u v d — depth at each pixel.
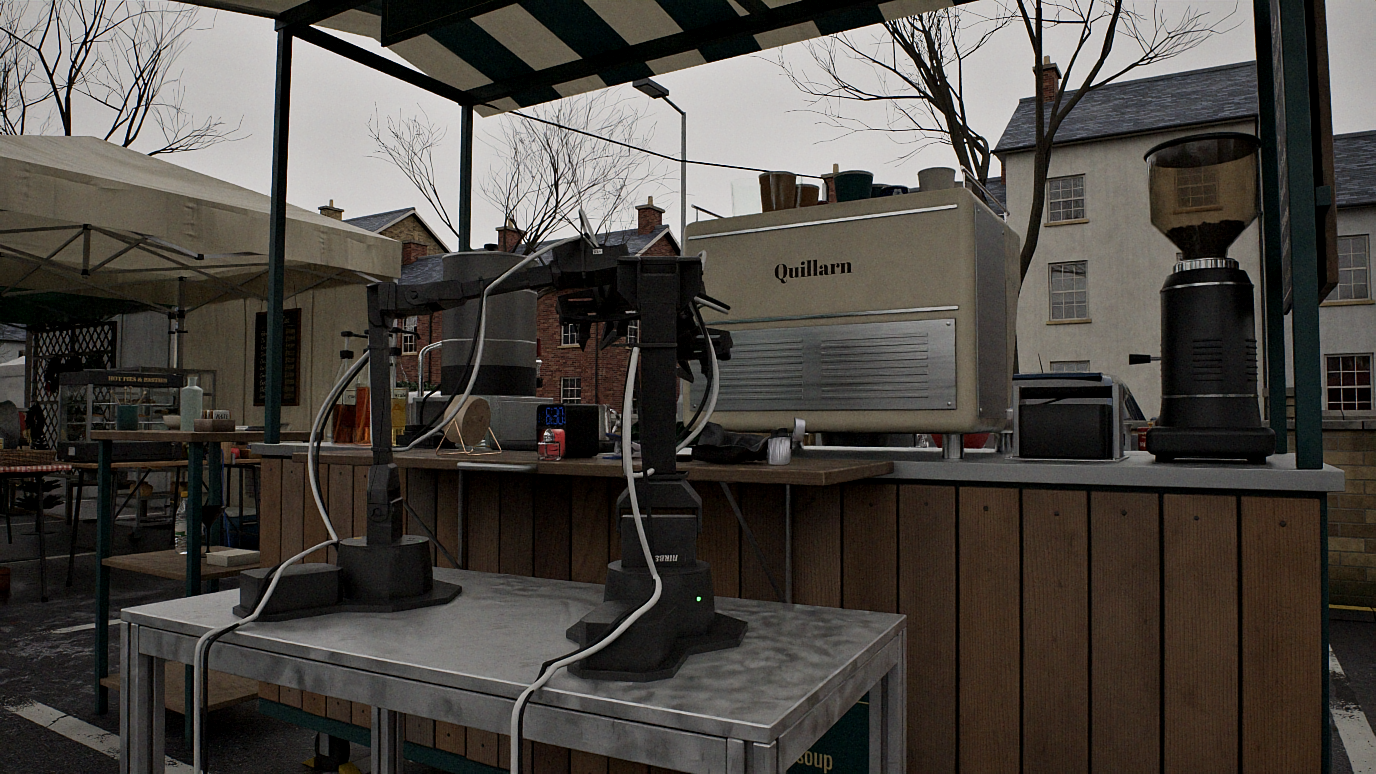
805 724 0.810
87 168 5.107
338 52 2.732
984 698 1.433
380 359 1.249
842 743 1.543
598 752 0.804
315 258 5.872
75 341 8.844
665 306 0.998
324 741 2.421
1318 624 1.201
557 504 1.911
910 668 1.498
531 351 2.328
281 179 2.530
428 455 1.752
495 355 2.245
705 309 1.856
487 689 0.862
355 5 2.408
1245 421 1.413
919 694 1.488
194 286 7.932
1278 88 1.696
